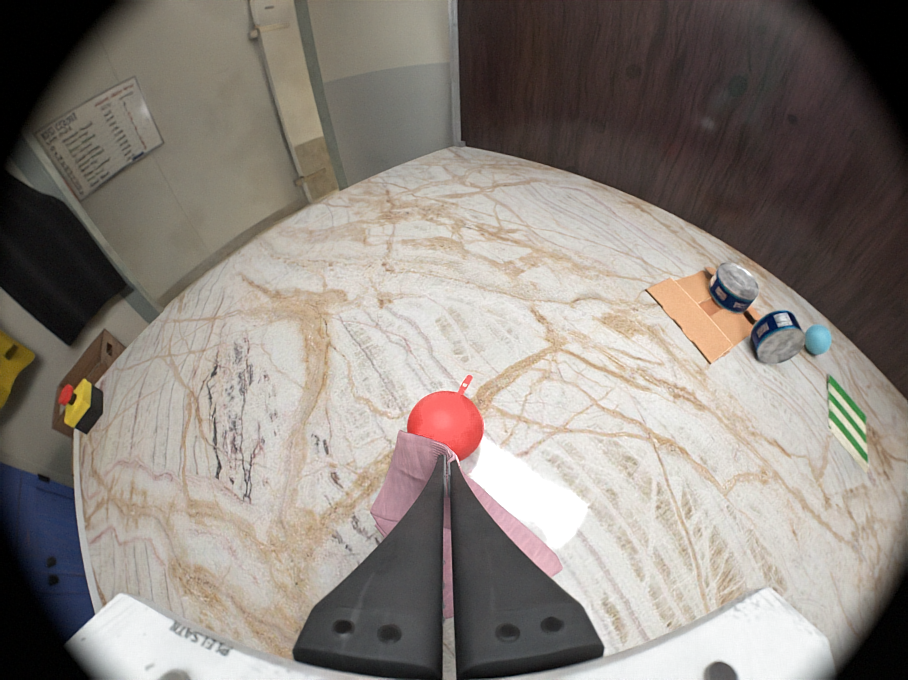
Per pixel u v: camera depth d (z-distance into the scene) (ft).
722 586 0.496
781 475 0.660
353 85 2.915
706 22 0.640
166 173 3.878
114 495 0.618
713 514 0.645
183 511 0.658
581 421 0.881
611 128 1.663
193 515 0.658
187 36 2.145
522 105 1.957
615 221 1.656
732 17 0.510
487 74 1.882
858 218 0.647
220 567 0.572
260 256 1.534
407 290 1.260
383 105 2.978
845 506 0.477
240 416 0.899
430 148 3.161
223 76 3.523
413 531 0.253
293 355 1.064
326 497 0.750
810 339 0.939
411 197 1.851
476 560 0.207
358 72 2.701
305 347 1.086
